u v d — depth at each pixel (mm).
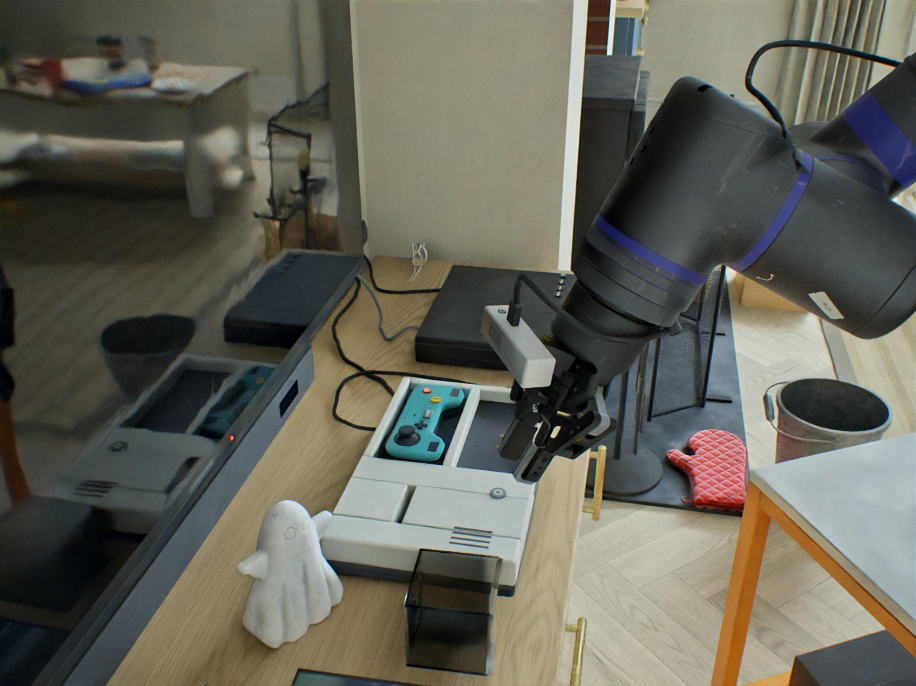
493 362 1320
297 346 980
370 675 842
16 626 556
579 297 727
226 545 999
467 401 1158
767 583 1794
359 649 869
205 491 901
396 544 921
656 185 672
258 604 856
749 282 2829
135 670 849
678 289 695
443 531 937
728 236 676
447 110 1584
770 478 1098
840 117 780
